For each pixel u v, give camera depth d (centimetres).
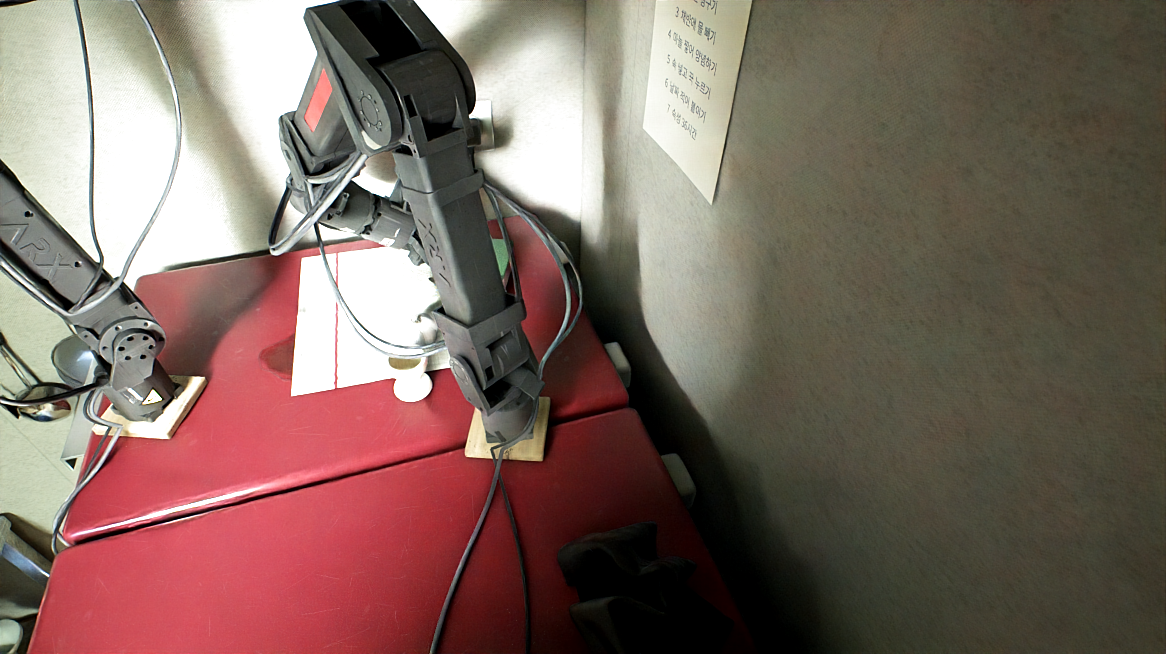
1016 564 39.5
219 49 80.5
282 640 54.7
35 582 135.8
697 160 68.6
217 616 56.0
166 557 59.9
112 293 61.0
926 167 39.7
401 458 70.2
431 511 64.4
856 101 44.3
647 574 52.6
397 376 71.8
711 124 64.1
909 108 40.0
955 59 36.2
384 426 72.2
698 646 53.6
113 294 61.1
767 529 71.5
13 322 95.6
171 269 98.3
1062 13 30.1
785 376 61.0
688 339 81.7
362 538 61.9
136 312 63.5
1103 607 34.5
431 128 50.5
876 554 53.1
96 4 73.3
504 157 104.3
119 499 64.3
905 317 44.2
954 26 35.8
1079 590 35.7
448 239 54.3
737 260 65.2
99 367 67.6
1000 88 33.9
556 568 60.3
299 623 55.8
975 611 43.6
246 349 80.7
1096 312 31.6
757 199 59.1
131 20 75.4
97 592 57.2
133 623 55.3
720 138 62.9
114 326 62.4
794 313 57.2
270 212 97.4
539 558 61.0
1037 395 35.7
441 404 74.9
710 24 60.4
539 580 59.3
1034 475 36.9
